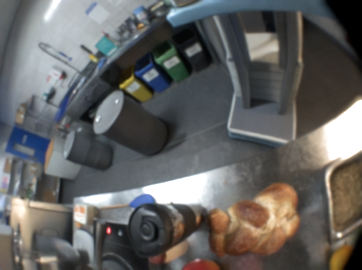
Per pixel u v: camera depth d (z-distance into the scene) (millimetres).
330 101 394
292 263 98
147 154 1617
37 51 1399
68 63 1781
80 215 532
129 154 1937
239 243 166
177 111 1616
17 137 2917
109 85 1678
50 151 2546
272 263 133
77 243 528
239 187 260
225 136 1139
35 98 2270
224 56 1092
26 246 460
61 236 675
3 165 2442
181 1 248
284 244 136
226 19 336
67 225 745
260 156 245
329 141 115
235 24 335
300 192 153
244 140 1005
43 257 293
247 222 181
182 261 272
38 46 1329
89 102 1916
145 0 1063
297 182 165
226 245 188
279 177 200
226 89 1250
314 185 131
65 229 721
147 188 434
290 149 195
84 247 481
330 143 112
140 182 1638
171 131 1581
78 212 552
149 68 1522
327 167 91
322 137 133
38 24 1012
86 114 2536
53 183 3622
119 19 1289
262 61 499
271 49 457
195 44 1205
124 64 1988
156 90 2022
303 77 626
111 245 365
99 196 594
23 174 2905
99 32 1423
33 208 610
